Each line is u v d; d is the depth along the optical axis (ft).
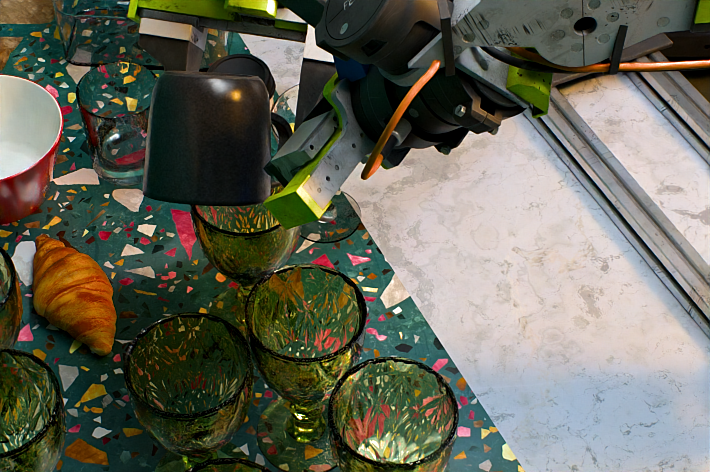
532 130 4.053
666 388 3.409
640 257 3.713
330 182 2.320
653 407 3.368
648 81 4.124
